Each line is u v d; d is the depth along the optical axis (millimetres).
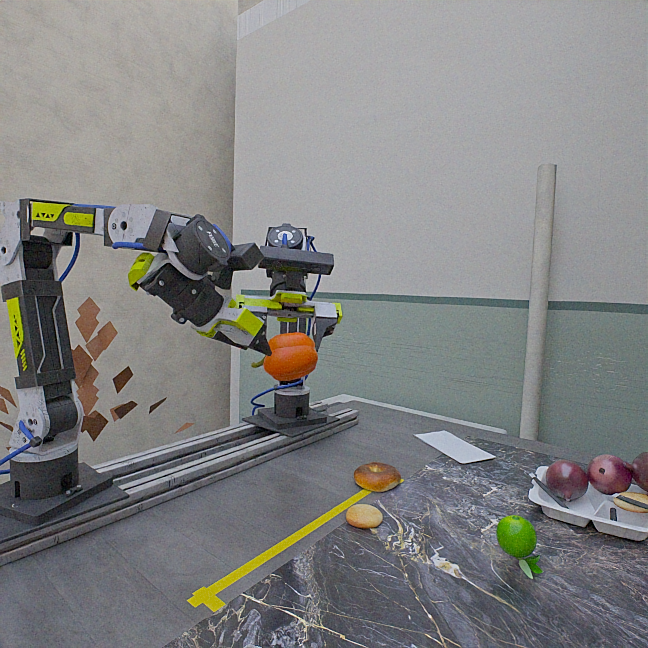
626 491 784
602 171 1377
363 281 2003
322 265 686
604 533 676
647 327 1317
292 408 1057
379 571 573
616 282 1366
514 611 502
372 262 1967
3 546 549
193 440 944
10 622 457
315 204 2173
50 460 618
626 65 1319
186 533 648
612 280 1373
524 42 1509
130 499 689
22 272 606
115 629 457
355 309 2039
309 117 2175
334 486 825
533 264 1419
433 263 1774
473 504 766
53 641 435
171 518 689
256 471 882
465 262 1687
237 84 2526
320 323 703
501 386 1616
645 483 712
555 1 1437
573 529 687
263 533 657
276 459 948
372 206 1954
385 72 1880
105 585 525
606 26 1347
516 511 743
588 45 1382
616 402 1378
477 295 1662
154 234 493
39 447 605
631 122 1319
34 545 579
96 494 667
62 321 652
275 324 2396
